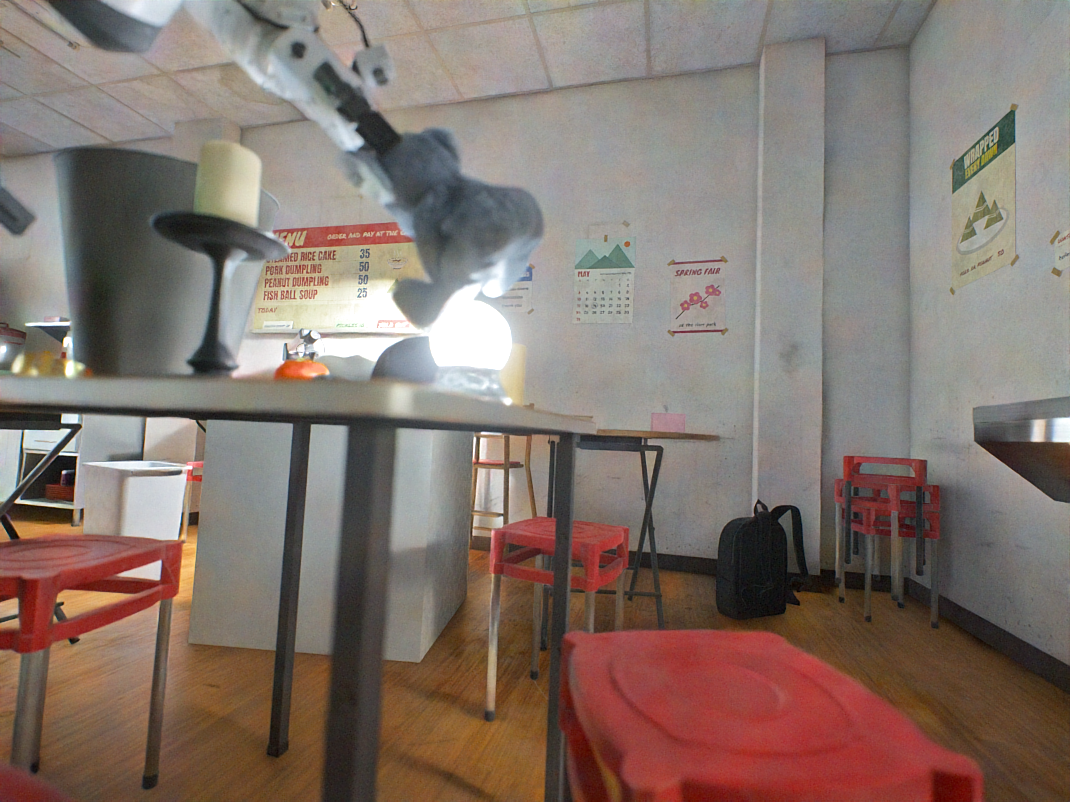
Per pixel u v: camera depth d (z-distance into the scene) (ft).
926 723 4.396
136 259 2.053
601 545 3.976
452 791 3.305
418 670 4.951
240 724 3.935
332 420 1.259
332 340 11.343
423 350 2.428
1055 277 5.418
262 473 5.365
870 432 8.671
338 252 11.408
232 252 1.863
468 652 5.407
